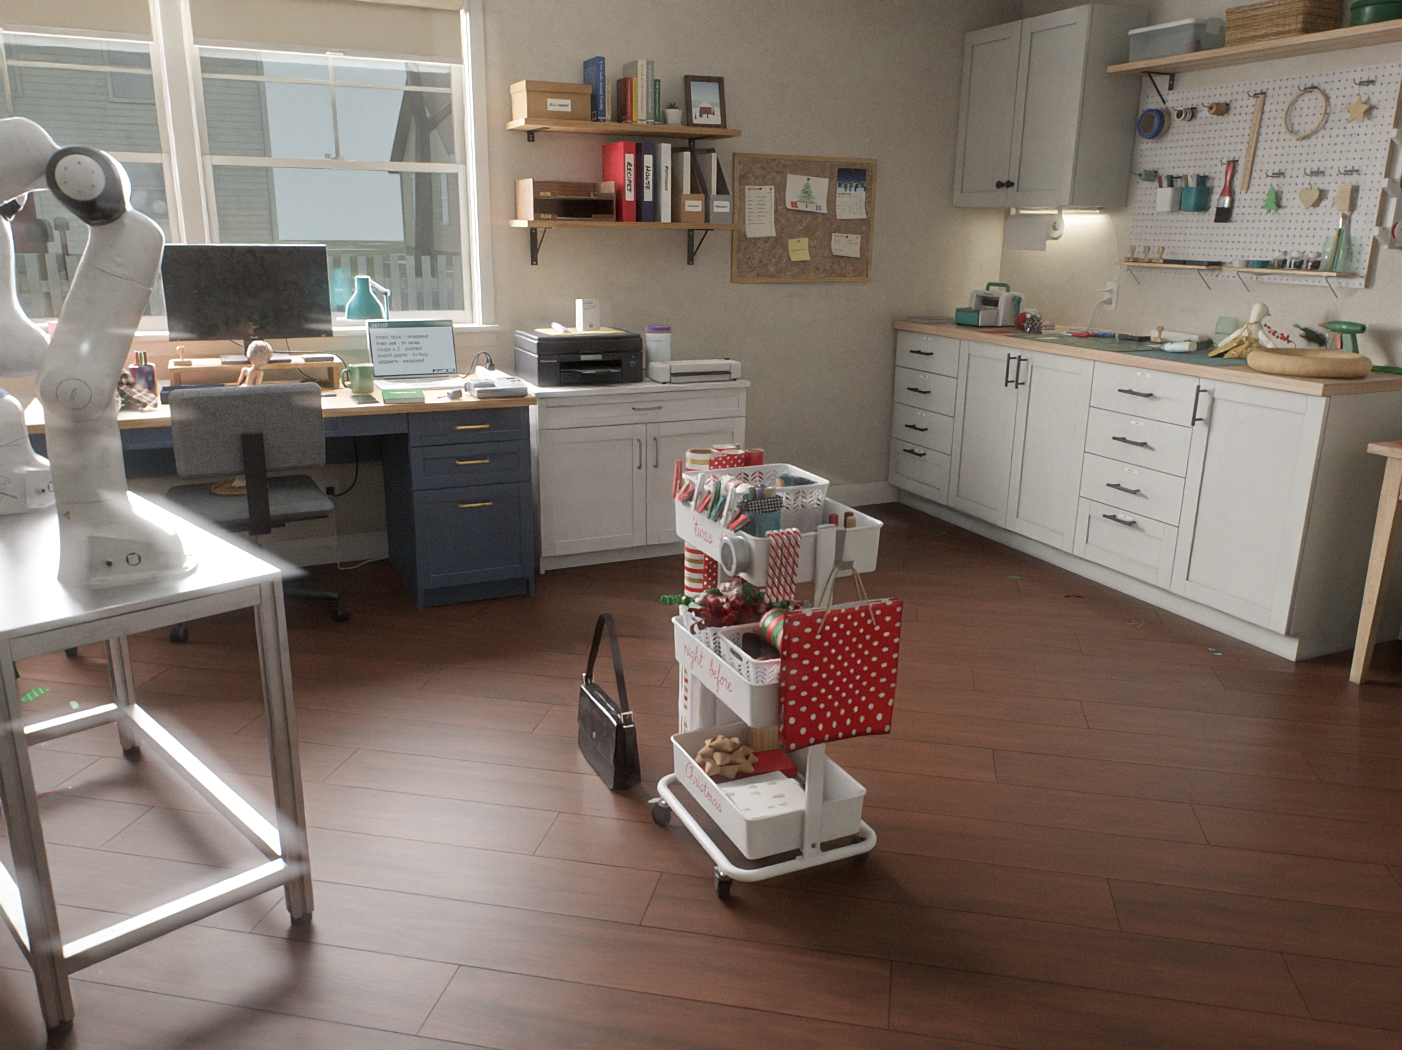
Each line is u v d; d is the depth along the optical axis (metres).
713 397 4.311
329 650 3.437
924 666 3.381
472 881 2.248
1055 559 4.414
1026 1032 1.849
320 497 3.513
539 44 4.139
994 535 4.748
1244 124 3.982
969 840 2.426
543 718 2.989
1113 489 3.996
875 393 5.197
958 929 2.118
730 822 2.202
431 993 1.921
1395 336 3.585
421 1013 1.873
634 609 3.841
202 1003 1.889
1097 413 4.029
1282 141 3.852
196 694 3.107
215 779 2.365
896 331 5.155
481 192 4.174
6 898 1.944
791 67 4.590
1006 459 4.519
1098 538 4.100
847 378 5.108
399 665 3.330
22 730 1.672
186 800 2.543
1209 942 2.090
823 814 2.190
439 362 4.071
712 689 2.219
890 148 4.888
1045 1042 1.827
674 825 2.468
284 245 3.772
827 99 4.697
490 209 4.206
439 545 3.755
